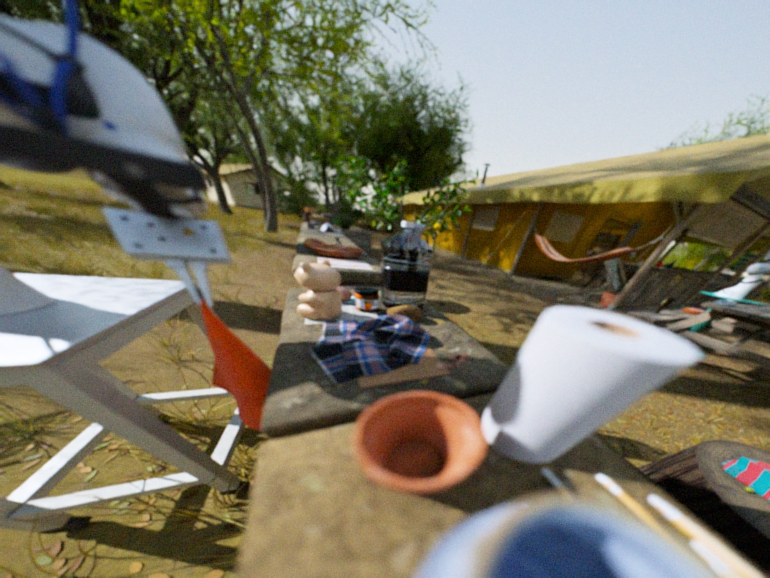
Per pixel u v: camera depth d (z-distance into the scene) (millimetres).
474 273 5288
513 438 273
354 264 1245
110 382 721
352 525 208
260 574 173
